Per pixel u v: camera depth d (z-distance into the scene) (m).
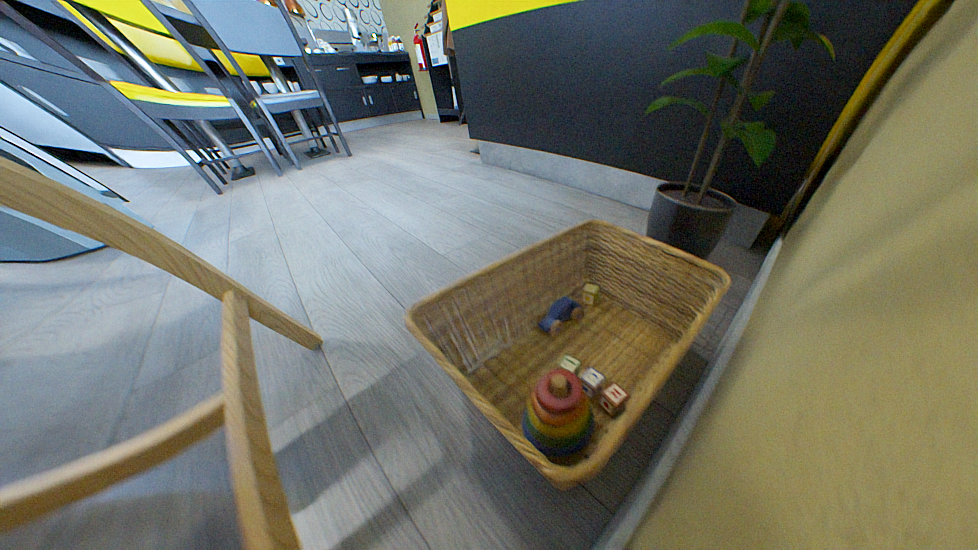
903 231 0.101
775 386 0.155
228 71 1.614
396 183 1.166
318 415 0.364
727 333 0.479
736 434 0.166
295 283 0.598
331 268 0.643
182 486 0.274
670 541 0.146
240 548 0.239
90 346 0.432
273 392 0.385
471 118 1.214
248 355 0.235
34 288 0.564
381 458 0.329
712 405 0.289
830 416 0.086
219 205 1.116
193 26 1.113
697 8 0.489
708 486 0.152
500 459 0.337
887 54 0.877
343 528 0.270
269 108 1.260
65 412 0.335
